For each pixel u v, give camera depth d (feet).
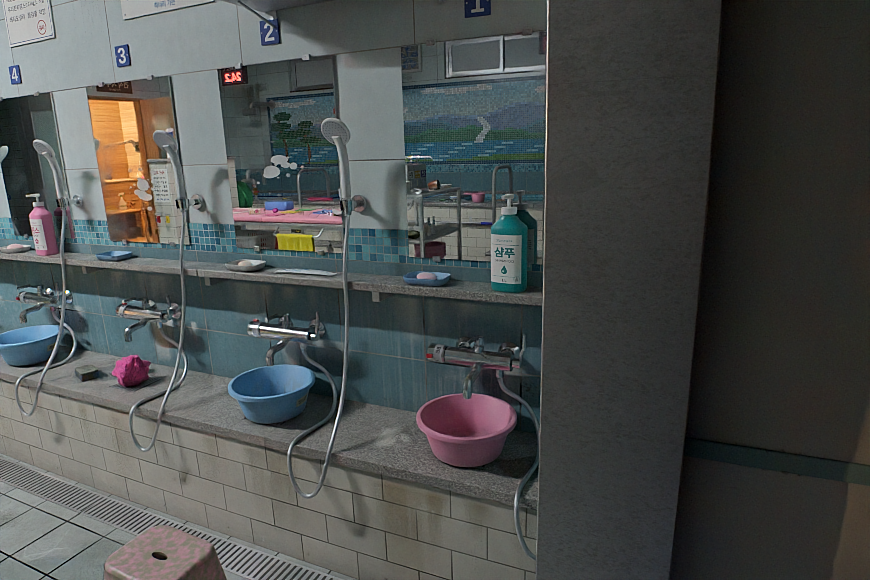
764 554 1.933
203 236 6.445
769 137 1.633
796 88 1.575
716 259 1.774
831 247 1.634
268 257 6.122
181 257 6.165
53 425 7.017
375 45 5.023
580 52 1.611
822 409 1.748
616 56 1.575
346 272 5.301
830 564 1.848
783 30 1.554
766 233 1.697
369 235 5.521
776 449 1.835
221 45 5.713
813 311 1.694
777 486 1.861
